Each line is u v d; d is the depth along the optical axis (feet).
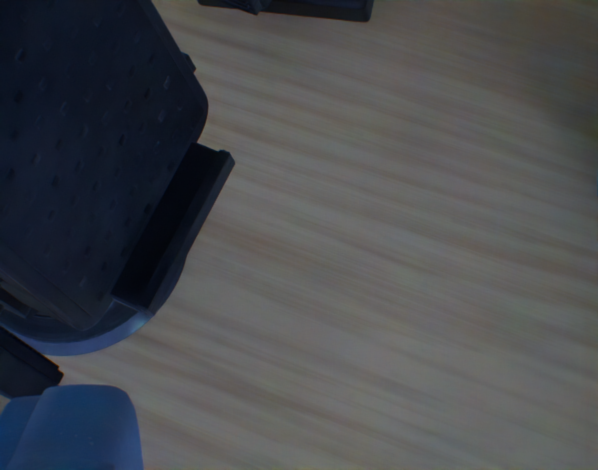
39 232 0.966
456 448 1.309
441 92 1.428
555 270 1.347
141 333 1.403
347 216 1.403
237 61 1.481
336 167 1.422
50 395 0.397
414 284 1.368
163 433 1.365
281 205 1.420
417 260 1.375
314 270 1.391
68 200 0.987
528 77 1.416
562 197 1.369
